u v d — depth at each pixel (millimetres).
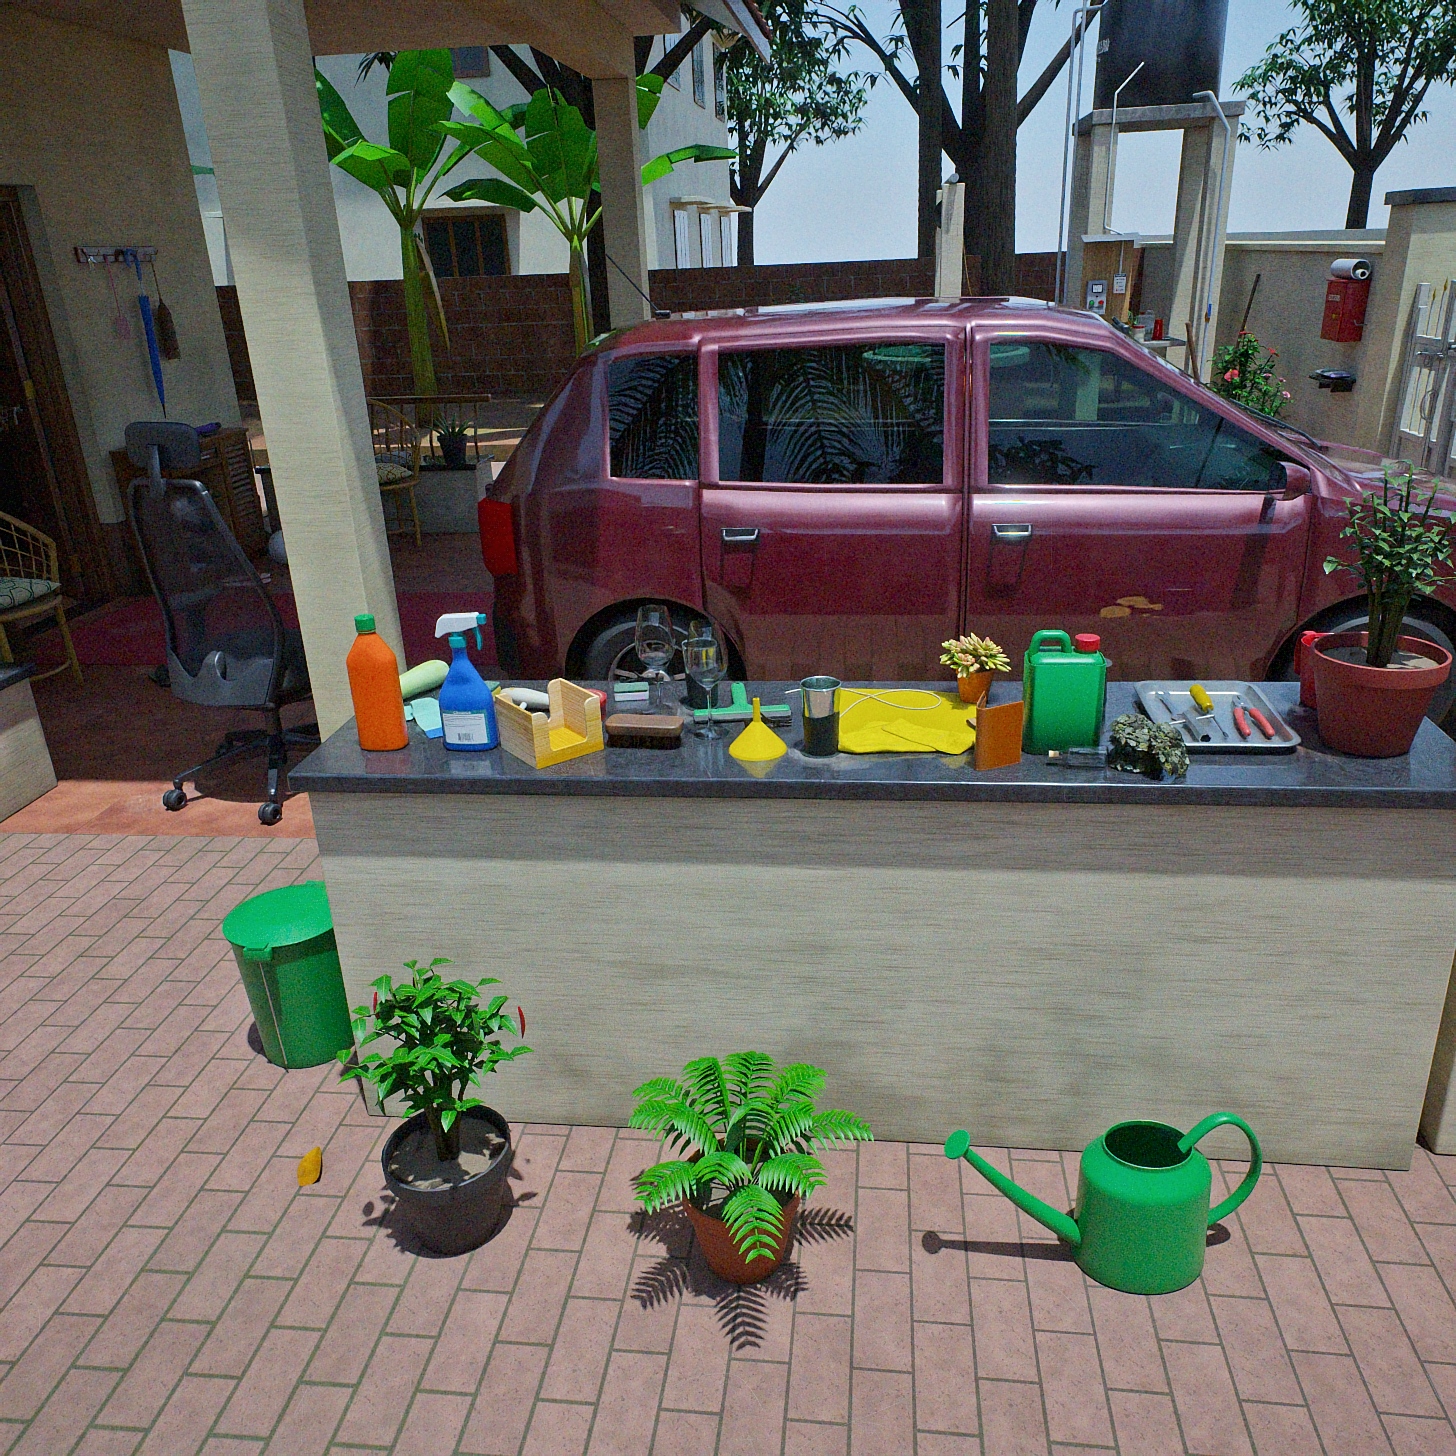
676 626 4116
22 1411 1952
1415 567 2007
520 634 4275
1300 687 2363
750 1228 1881
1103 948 2206
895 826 2164
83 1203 2374
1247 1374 1917
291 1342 2046
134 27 6473
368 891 2356
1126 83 9280
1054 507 3811
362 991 2449
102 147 6523
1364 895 2105
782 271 13990
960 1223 2226
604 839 2248
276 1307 2116
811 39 16294
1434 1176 2294
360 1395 1945
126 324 6718
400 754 2309
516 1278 2150
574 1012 2406
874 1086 2385
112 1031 2903
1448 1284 2065
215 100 3048
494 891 2321
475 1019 2049
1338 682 2083
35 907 3490
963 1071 2346
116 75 6643
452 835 2284
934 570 3919
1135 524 3795
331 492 3400
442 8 6247
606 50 6468
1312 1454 1792
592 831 2244
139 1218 2329
